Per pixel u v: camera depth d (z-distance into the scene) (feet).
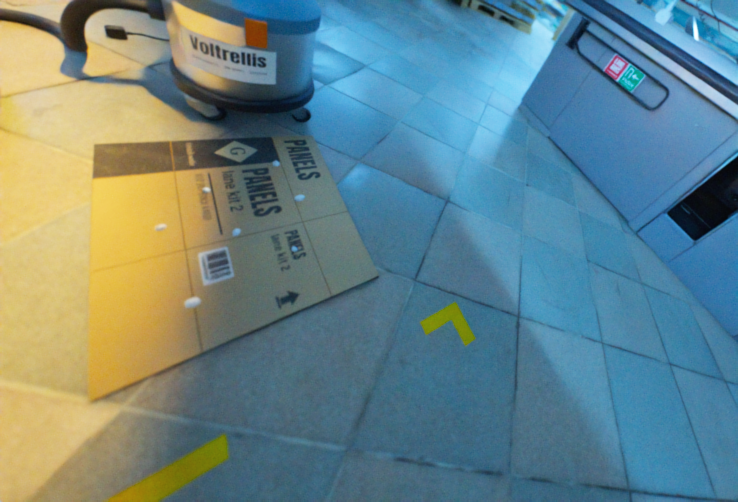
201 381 1.339
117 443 1.097
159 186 1.812
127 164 1.800
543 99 6.199
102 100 2.018
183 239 1.683
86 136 1.804
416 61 5.636
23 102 1.744
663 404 2.684
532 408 2.065
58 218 1.467
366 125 3.434
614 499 1.885
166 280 1.512
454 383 1.927
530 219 3.786
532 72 10.291
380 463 1.460
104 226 1.528
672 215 4.652
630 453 2.176
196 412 1.263
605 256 4.063
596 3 4.943
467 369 2.037
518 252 3.215
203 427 1.244
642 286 4.002
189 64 2.064
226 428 1.280
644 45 4.515
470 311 2.389
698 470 2.355
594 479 1.917
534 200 4.174
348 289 1.995
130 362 1.248
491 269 2.838
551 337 2.610
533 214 3.905
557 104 5.967
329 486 1.313
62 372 1.143
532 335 2.524
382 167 3.072
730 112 3.853
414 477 1.487
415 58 5.721
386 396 1.683
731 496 2.328
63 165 1.634
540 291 2.957
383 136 3.456
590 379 2.490
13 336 1.138
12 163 1.515
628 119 4.986
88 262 1.414
